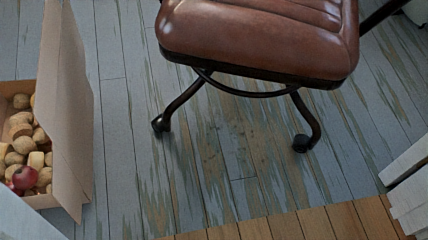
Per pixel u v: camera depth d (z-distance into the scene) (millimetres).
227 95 1169
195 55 716
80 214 829
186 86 1175
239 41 682
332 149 1095
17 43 1213
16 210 524
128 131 1075
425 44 1351
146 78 1180
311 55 681
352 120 1155
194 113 1125
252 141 1089
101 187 983
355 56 695
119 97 1134
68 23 888
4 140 1031
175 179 1009
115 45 1241
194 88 981
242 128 1110
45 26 704
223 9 692
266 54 685
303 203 1001
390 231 980
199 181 1011
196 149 1061
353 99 1198
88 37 1250
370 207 1010
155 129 1064
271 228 959
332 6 725
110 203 962
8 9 1287
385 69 1274
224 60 711
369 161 1084
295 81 731
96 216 942
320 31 693
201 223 952
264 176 1033
